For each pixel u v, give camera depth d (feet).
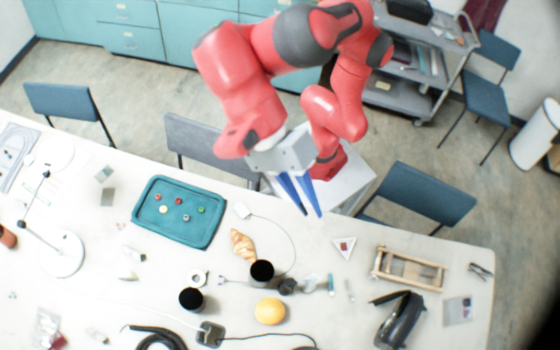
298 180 1.785
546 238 5.070
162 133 7.243
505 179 6.178
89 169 3.937
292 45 1.462
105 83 8.210
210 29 1.591
